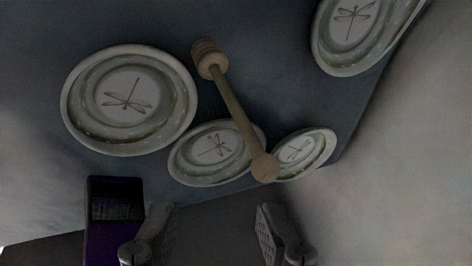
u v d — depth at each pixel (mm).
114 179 235
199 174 256
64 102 131
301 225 676
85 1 108
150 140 191
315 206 565
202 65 140
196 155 237
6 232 270
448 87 196
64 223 290
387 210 312
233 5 136
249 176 316
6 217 244
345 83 221
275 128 251
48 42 118
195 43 150
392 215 302
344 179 420
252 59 176
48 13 107
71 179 224
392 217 302
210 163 253
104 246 178
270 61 181
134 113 175
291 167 306
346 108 256
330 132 244
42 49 120
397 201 288
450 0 187
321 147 286
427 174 233
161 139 191
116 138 183
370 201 352
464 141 194
